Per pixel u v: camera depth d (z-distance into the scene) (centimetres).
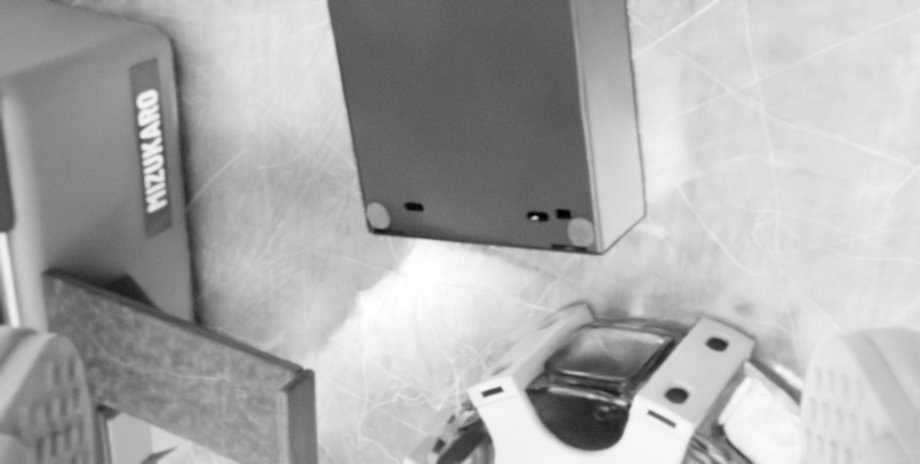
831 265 26.6
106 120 31.9
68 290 31.0
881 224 25.7
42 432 12.8
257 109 33.8
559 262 30.4
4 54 30.9
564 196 26.6
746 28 25.6
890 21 24.1
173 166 34.6
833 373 13.4
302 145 33.4
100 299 30.5
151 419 31.2
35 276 31.4
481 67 26.5
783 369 28.2
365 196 29.6
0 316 31.1
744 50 25.8
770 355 28.2
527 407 27.4
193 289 38.0
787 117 25.9
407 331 33.9
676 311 29.1
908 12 23.8
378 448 36.3
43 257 31.3
